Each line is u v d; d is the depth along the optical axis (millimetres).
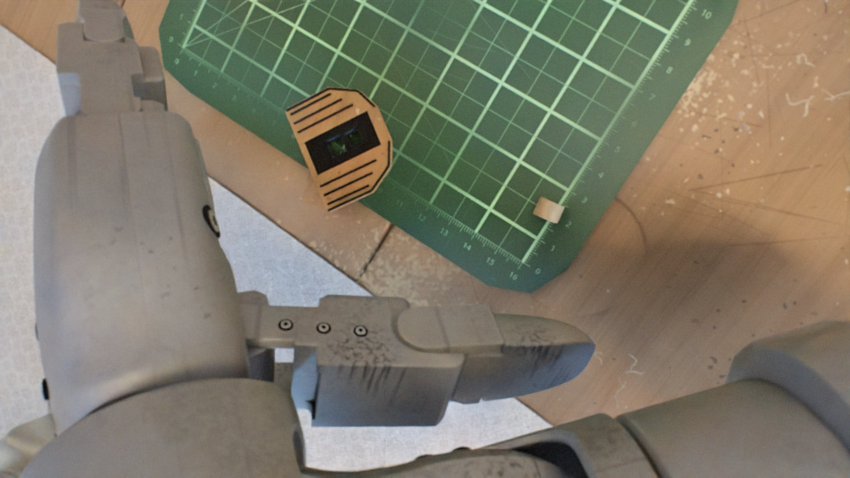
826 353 101
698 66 242
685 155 249
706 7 240
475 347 149
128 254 119
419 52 271
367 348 142
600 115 254
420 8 269
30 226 336
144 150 137
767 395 106
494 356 152
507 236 269
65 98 164
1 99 332
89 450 96
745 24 239
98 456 95
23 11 327
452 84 268
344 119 275
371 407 149
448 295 281
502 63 262
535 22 257
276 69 289
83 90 154
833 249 239
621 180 254
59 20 321
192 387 105
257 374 143
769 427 98
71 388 110
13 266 341
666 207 253
